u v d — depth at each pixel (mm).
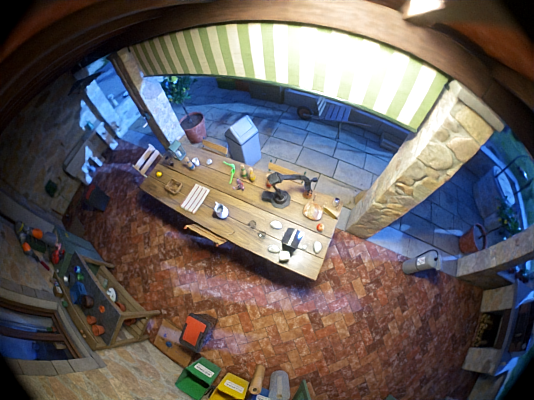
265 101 3867
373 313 1931
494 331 939
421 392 1083
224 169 2130
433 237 2277
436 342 1488
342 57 825
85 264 1630
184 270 2360
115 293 1892
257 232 1775
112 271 2343
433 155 876
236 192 1983
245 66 1174
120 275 2316
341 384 1511
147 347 1694
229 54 1111
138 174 3199
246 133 2457
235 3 670
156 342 1828
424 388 1107
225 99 4025
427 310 1784
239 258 2412
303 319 2006
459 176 2737
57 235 1656
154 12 719
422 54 503
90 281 1444
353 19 552
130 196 2979
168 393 1065
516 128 301
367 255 2295
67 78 1826
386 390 1311
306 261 1623
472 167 2668
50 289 1047
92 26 259
